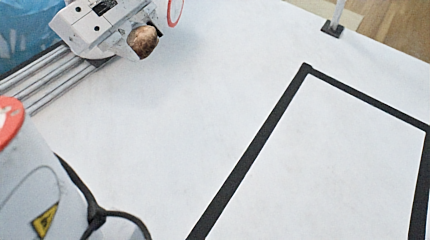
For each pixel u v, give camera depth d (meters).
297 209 0.592
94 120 0.682
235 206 0.583
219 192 0.599
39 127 0.654
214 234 0.544
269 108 0.760
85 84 0.750
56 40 1.575
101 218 0.235
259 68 0.855
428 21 2.466
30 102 0.673
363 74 0.885
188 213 0.564
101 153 0.628
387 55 0.960
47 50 0.820
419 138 0.744
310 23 1.036
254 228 0.558
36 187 0.189
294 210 0.590
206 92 0.774
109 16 0.391
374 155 0.697
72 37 0.368
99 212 0.233
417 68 0.931
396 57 0.958
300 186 0.626
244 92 0.787
